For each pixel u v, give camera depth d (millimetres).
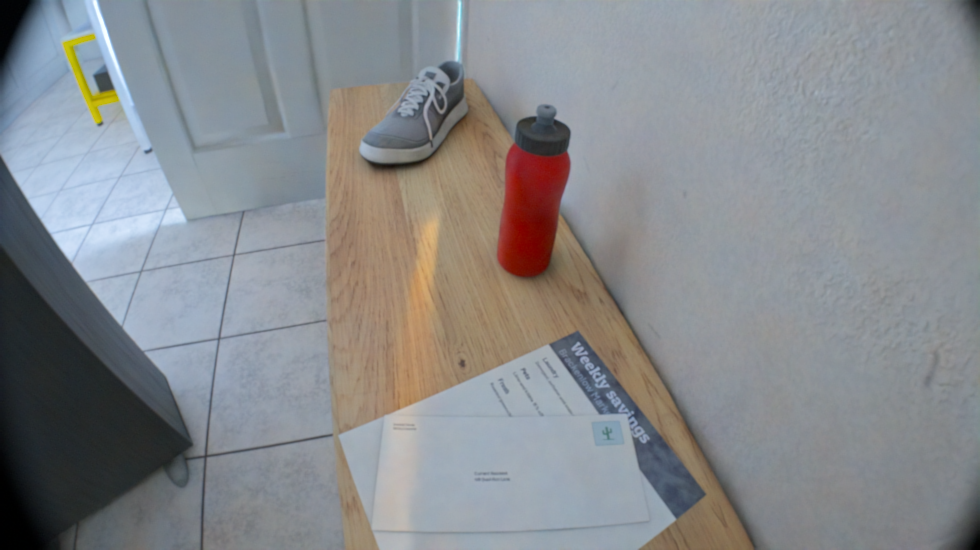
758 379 320
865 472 226
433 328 460
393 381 410
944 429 174
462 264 533
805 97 240
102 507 604
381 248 541
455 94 759
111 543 564
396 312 471
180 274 1040
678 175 382
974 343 158
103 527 579
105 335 557
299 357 910
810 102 237
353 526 311
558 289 517
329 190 620
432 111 697
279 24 904
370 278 503
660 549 315
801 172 255
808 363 270
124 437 574
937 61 154
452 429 379
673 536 323
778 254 286
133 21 757
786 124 259
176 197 1112
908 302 195
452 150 727
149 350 867
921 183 178
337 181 638
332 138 731
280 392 844
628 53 417
